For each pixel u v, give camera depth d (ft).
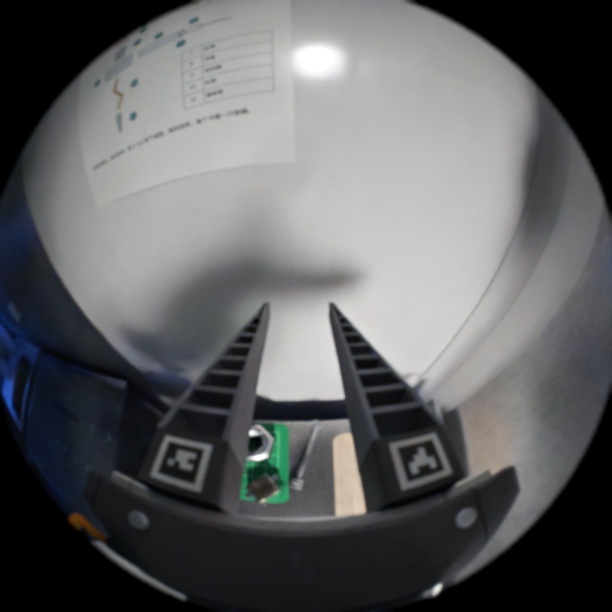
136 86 0.224
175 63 0.212
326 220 0.605
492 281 0.750
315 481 1.124
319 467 1.193
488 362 0.862
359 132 0.415
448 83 0.250
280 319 0.926
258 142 0.430
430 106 0.325
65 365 1.373
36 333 1.233
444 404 1.241
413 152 0.436
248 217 0.592
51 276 0.651
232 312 0.892
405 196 0.536
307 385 1.456
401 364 1.276
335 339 0.439
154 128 0.349
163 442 0.165
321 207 0.575
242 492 1.046
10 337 1.936
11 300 0.754
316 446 1.298
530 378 0.528
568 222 0.286
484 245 0.628
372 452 0.180
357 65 0.273
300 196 0.551
